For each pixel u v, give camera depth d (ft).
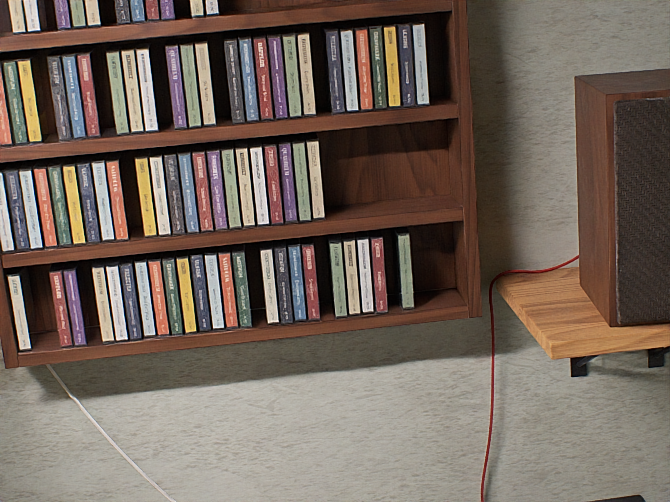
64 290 4.964
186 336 5.036
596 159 4.604
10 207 4.890
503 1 5.077
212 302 5.038
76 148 4.770
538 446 5.675
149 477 5.507
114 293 4.965
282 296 5.046
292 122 4.833
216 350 5.371
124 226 4.897
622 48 5.187
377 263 5.054
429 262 5.342
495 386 5.565
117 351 5.021
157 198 4.882
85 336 5.025
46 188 4.824
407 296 5.122
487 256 5.384
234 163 5.100
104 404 5.386
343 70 4.853
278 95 4.824
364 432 5.559
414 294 5.340
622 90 4.412
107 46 4.935
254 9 4.929
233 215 4.937
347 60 4.817
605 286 4.628
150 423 5.435
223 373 5.405
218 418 5.463
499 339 5.502
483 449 5.648
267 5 4.959
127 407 5.402
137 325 5.014
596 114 4.537
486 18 5.089
